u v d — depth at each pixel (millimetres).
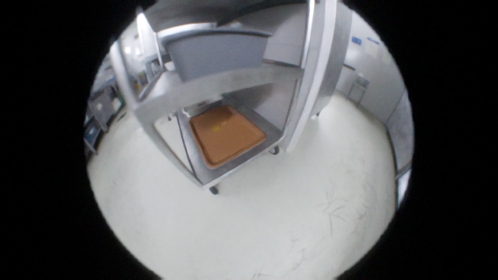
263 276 196
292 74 268
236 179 553
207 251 279
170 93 126
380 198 320
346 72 1478
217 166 410
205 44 136
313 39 226
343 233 276
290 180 545
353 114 1152
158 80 316
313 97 428
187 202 440
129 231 198
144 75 2560
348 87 1620
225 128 595
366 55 835
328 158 636
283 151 677
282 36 307
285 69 239
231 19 406
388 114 929
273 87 515
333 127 885
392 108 790
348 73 1448
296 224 376
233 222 395
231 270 219
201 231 347
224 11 304
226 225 383
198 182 326
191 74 167
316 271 163
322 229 331
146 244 199
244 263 251
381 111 1082
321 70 321
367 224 244
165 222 336
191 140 542
